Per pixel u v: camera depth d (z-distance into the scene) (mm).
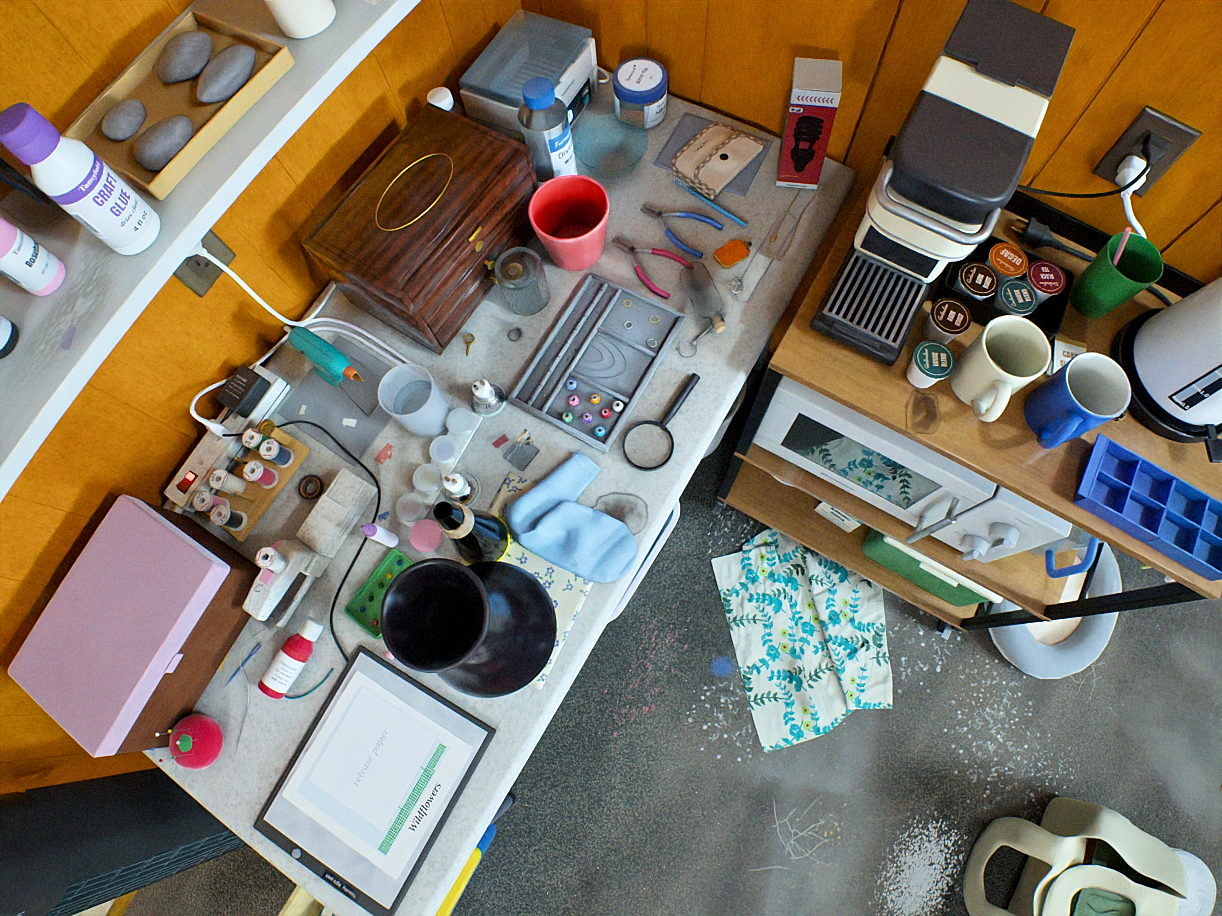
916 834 1306
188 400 822
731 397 849
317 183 842
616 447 833
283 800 715
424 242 757
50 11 465
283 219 821
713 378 854
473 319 903
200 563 686
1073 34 568
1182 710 1338
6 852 584
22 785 821
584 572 781
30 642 668
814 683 1414
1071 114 704
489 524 738
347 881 685
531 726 734
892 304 776
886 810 1326
